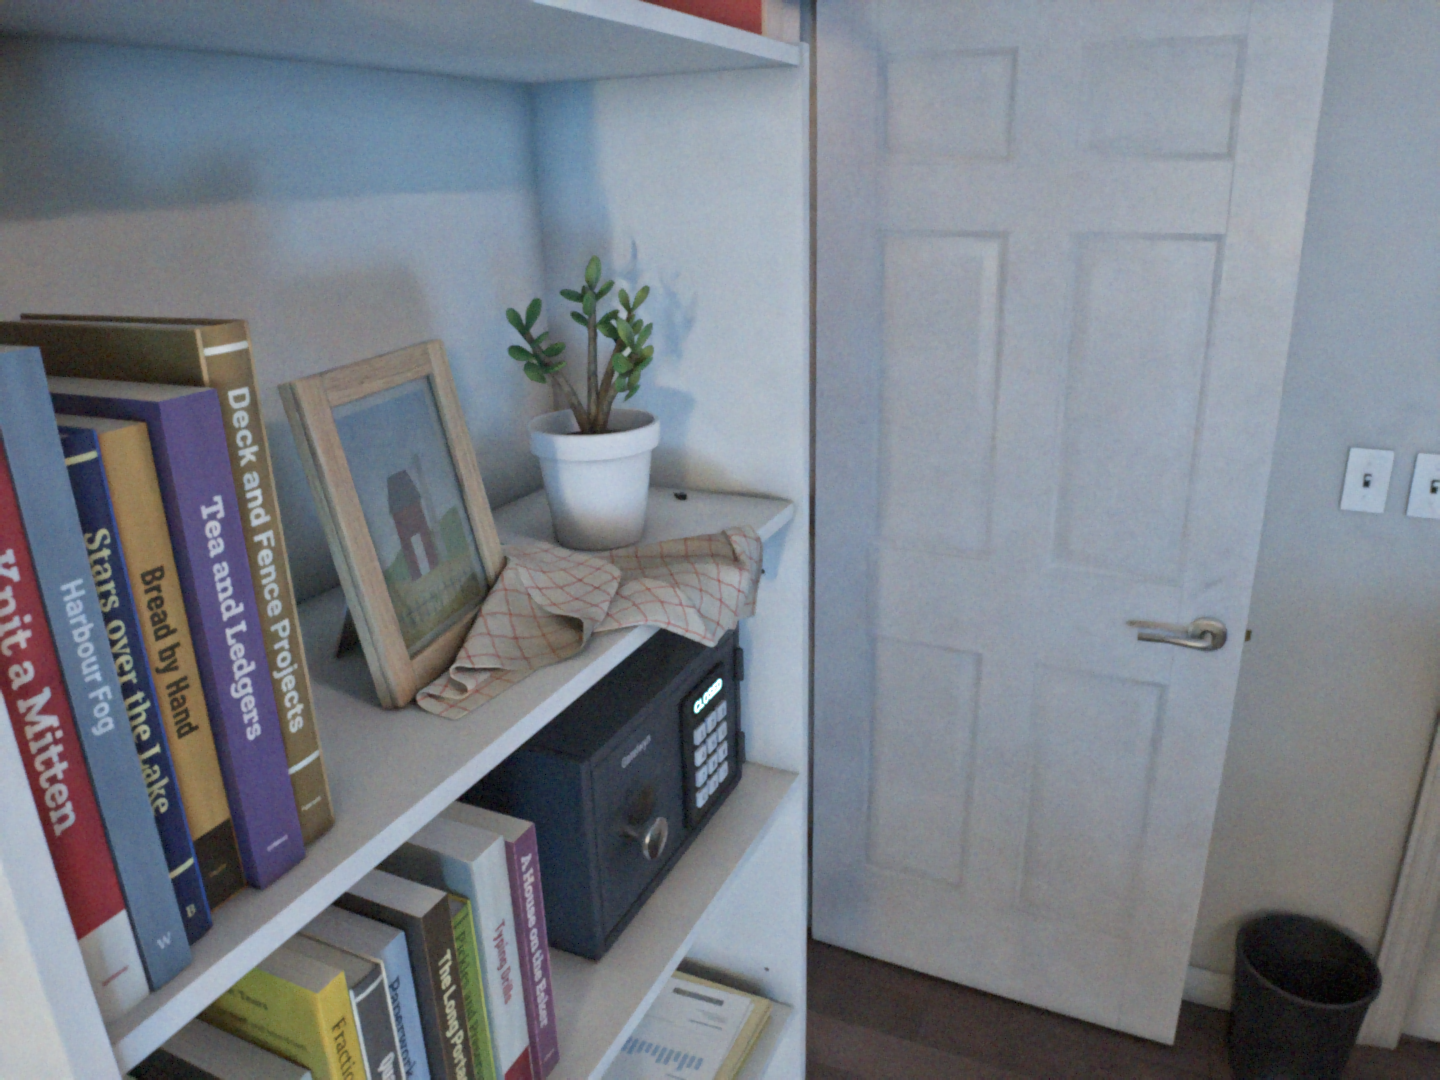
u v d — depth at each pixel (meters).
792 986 1.252
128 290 0.657
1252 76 1.498
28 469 0.346
